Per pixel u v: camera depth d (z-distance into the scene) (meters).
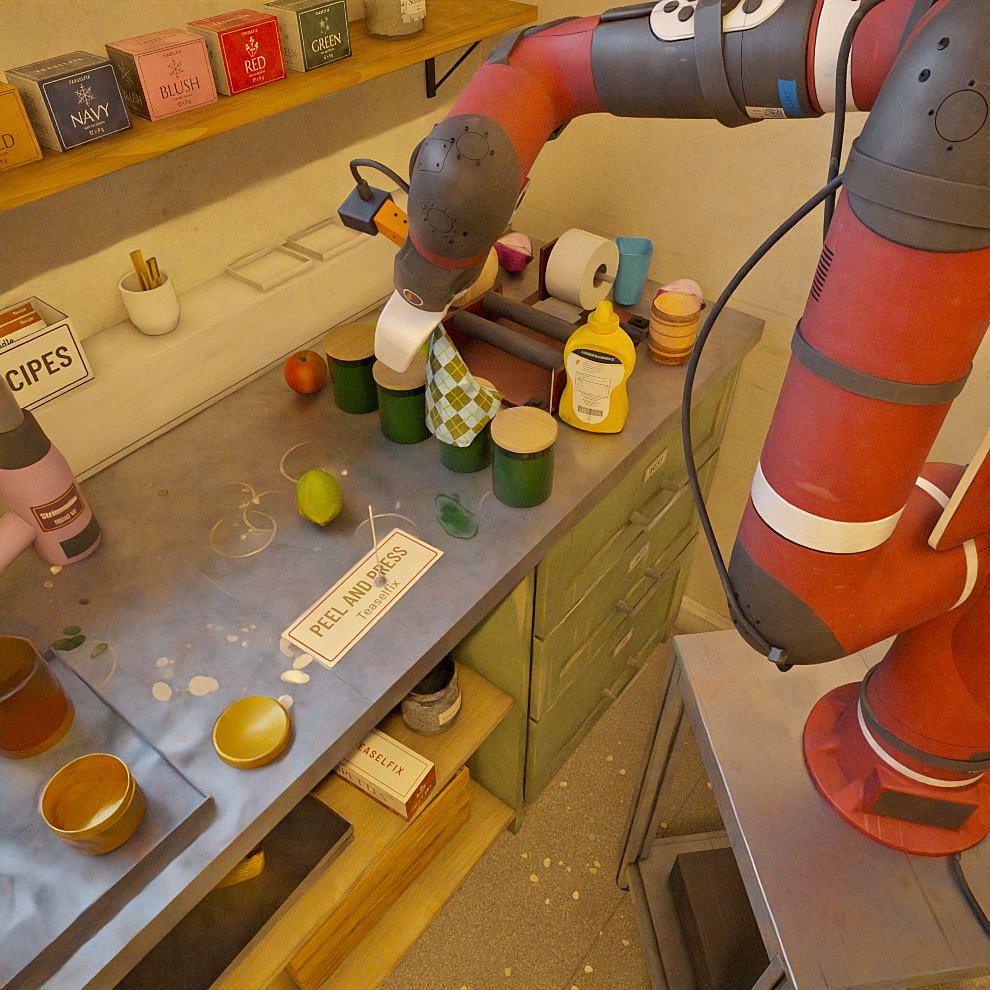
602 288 1.312
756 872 0.839
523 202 1.606
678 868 1.368
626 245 1.378
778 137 1.232
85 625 0.909
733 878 1.341
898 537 0.659
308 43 1.035
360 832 1.145
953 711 0.763
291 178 1.268
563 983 1.454
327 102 1.259
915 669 0.782
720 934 1.280
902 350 0.474
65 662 0.852
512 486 1.019
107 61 0.858
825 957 0.782
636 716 1.841
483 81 0.697
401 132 1.410
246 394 1.217
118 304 1.128
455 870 1.488
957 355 0.474
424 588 0.948
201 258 1.202
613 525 1.248
